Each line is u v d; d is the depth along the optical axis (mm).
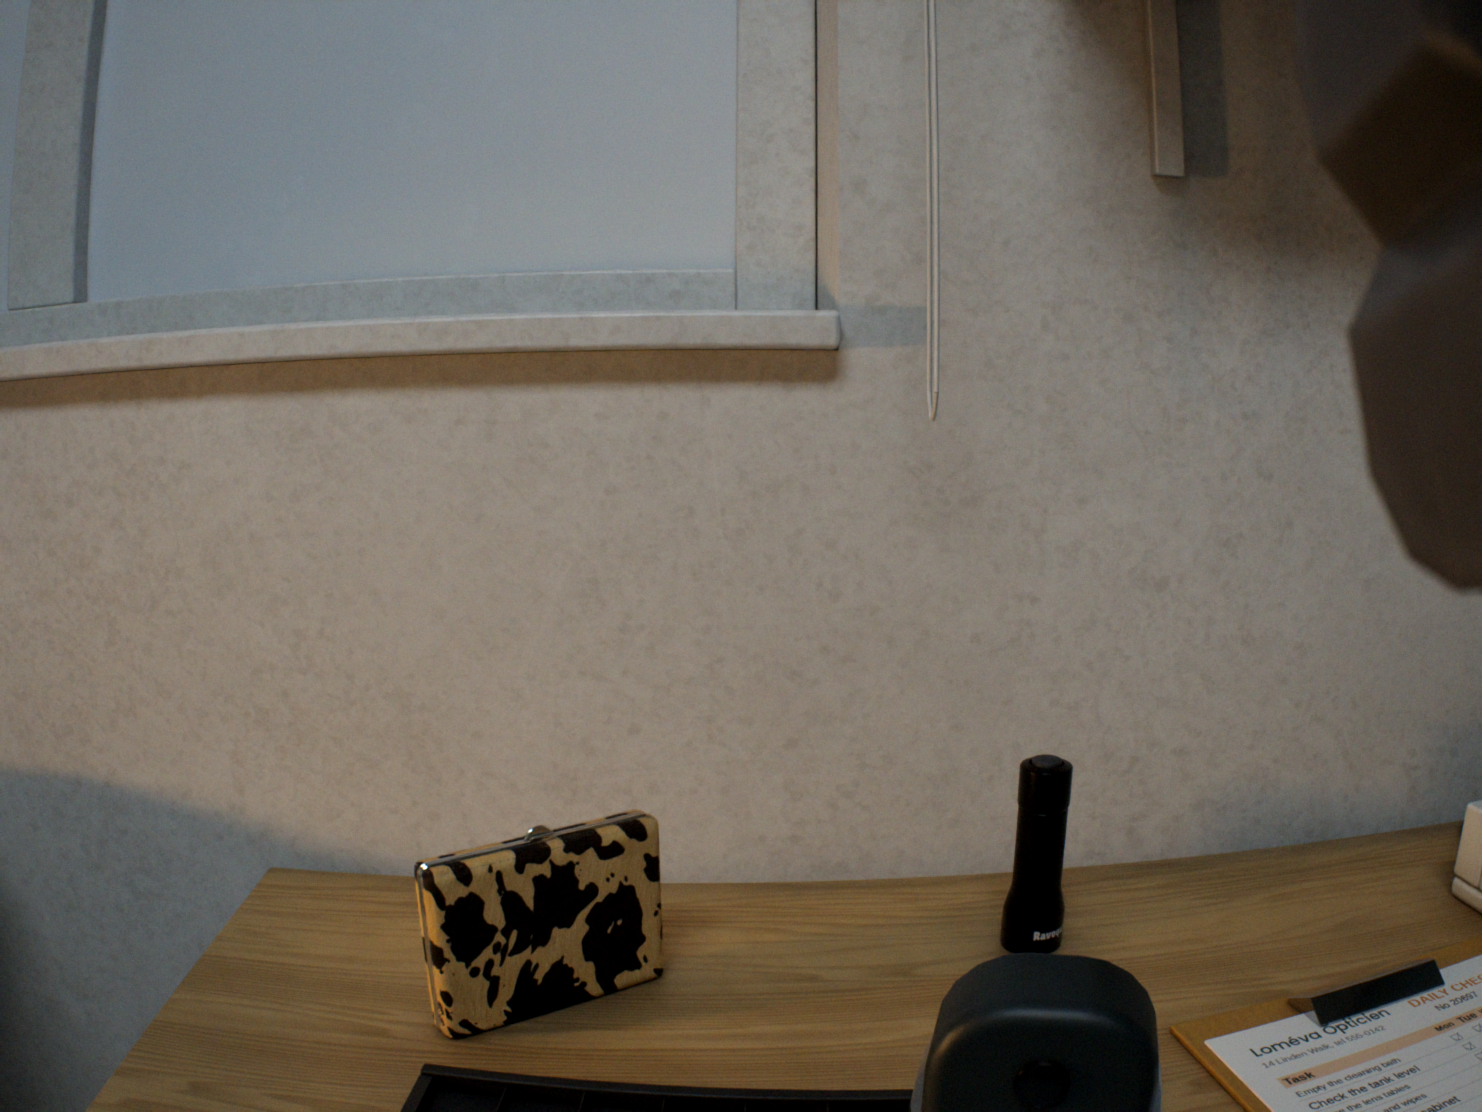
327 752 691
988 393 678
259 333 629
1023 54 648
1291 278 676
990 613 698
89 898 700
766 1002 558
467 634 684
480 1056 498
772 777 707
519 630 686
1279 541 701
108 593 669
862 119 650
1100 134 657
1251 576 703
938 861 721
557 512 676
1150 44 639
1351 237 673
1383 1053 454
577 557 681
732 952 611
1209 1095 453
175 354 628
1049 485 688
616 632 689
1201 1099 451
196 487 662
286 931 602
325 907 637
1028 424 682
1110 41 648
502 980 520
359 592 677
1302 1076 448
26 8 743
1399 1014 485
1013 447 683
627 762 701
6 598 665
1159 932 614
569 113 789
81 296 778
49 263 758
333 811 698
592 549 681
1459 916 584
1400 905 611
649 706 696
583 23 779
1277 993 533
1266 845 734
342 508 669
